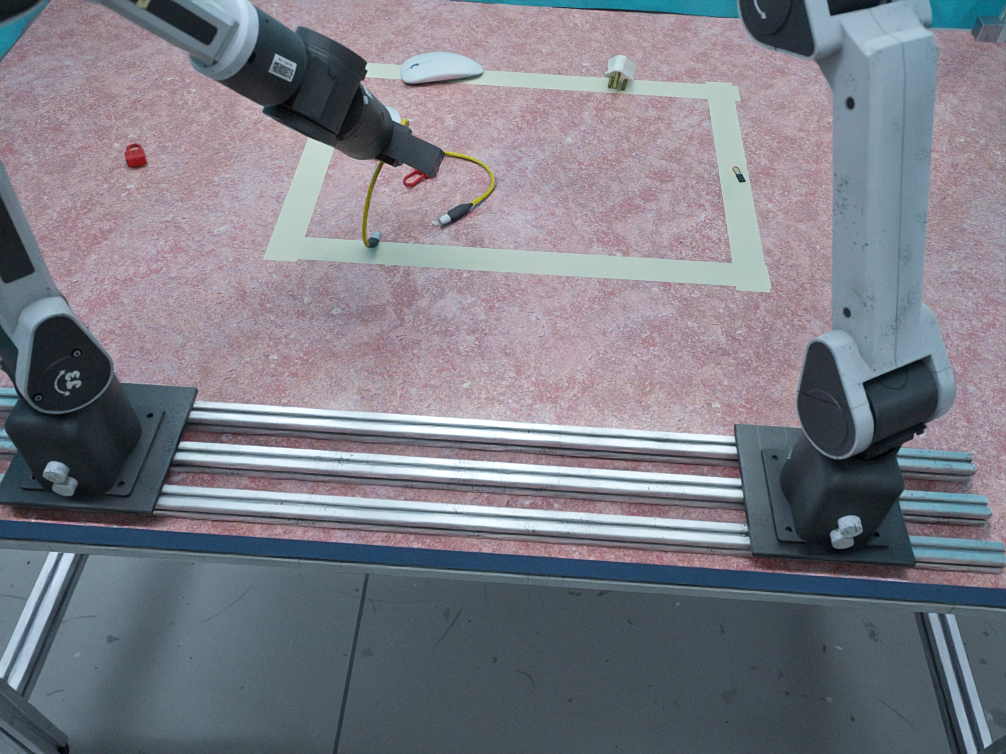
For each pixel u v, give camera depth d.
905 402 0.596
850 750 1.387
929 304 0.903
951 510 0.716
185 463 0.727
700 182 1.025
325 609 1.511
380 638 1.481
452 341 0.847
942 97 1.162
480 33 1.232
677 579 0.715
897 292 0.568
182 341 0.835
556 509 0.727
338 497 0.704
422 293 0.889
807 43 0.512
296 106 0.622
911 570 0.701
